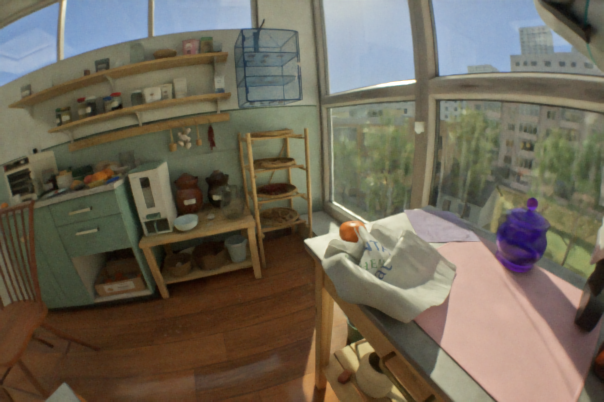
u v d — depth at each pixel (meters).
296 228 2.201
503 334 0.216
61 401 0.175
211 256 1.562
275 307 1.303
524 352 0.174
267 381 0.841
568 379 0.102
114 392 0.674
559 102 0.370
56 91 0.996
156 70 1.350
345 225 0.522
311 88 1.815
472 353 0.209
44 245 0.915
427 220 0.600
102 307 1.215
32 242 0.607
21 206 0.588
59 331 0.664
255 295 1.413
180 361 0.918
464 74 0.697
